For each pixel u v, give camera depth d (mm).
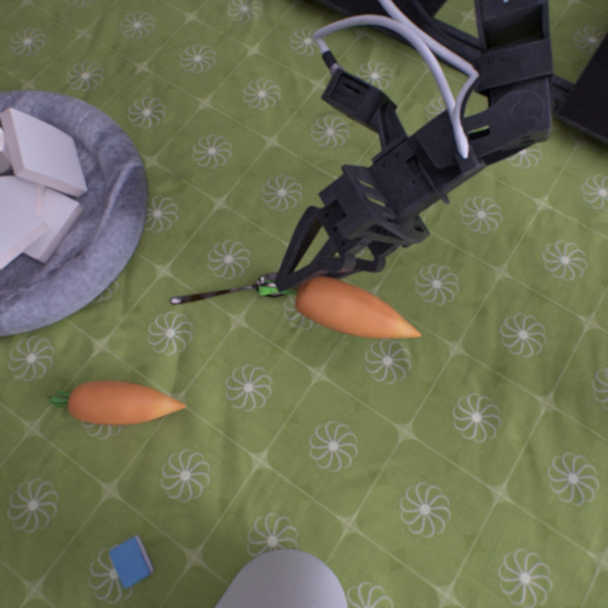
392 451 471
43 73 624
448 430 476
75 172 539
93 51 635
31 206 509
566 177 567
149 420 458
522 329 509
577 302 517
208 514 454
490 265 532
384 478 463
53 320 495
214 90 613
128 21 651
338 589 392
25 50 637
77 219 541
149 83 618
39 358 504
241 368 498
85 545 447
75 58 632
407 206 355
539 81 304
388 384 492
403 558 440
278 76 619
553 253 536
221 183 569
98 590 435
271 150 583
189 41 639
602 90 562
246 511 455
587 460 466
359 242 342
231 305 521
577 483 459
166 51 634
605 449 469
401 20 324
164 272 534
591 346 502
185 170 576
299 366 498
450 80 614
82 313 519
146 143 588
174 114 602
